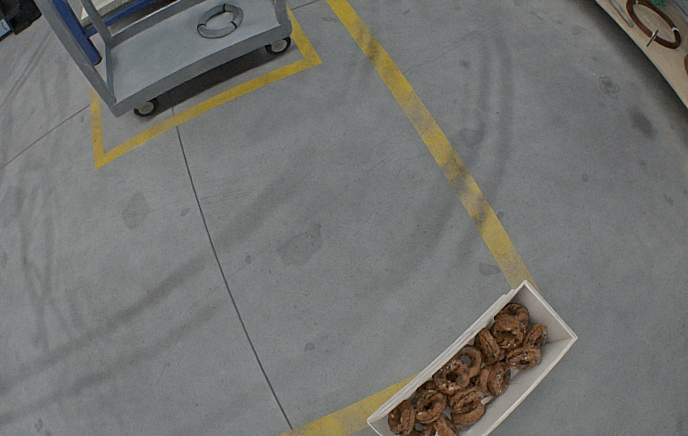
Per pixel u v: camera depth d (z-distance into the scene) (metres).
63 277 1.094
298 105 1.342
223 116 1.324
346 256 1.158
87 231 1.158
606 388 1.016
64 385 0.957
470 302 1.117
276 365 1.041
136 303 1.082
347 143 1.290
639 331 1.079
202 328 1.067
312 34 1.470
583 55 1.494
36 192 1.207
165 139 1.290
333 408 1.003
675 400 0.982
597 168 1.288
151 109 1.303
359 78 1.389
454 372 0.971
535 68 1.443
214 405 0.988
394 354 1.062
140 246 1.148
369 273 1.142
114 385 0.981
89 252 1.132
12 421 0.863
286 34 1.281
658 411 0.973
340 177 1.247
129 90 1.202
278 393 1.012
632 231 1.205
